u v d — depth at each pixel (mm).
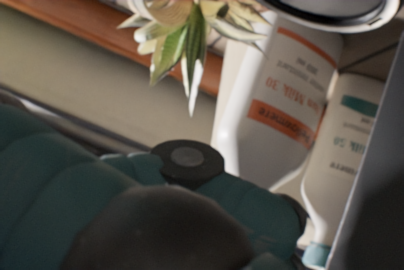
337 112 460
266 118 372
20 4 518
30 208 53
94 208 52
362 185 165
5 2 520
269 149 372
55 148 58
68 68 576
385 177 163
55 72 572
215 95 565
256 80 377
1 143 57
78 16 529
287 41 383
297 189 623
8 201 53
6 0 516
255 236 86
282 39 382
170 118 597
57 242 51
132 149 594
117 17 539
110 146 598
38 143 58
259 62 380
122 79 589
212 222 51
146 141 589
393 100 170
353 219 163
